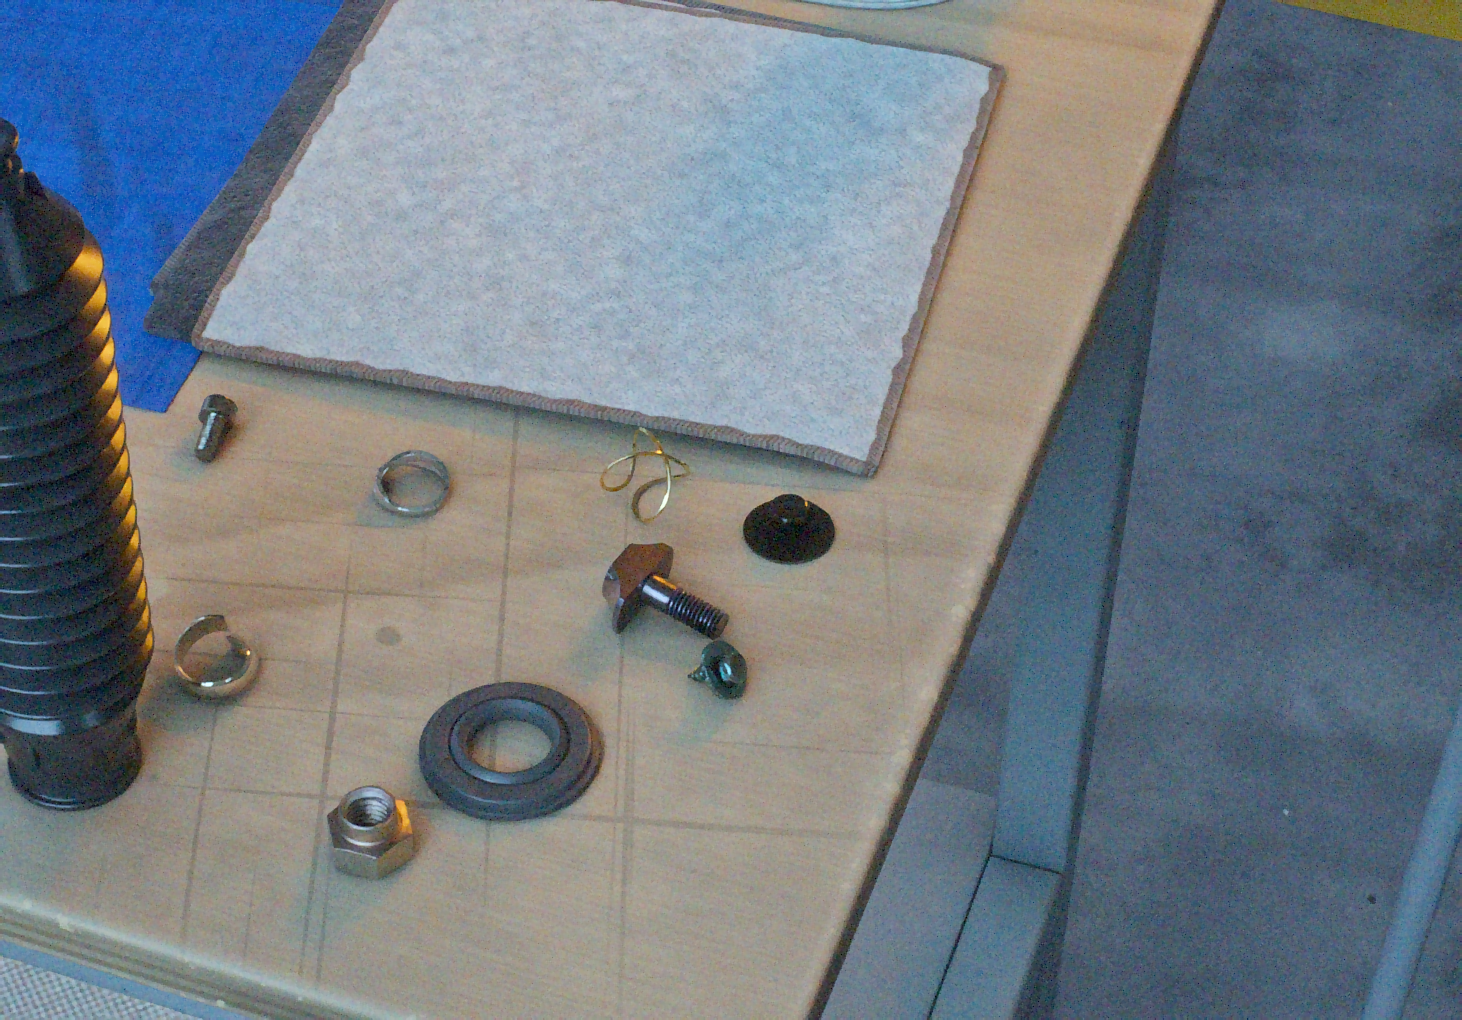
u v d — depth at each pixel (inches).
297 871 29.55
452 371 34.59
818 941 29.06
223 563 32.63
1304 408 80.03
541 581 32.53
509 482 33.64
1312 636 73.92
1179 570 75.51
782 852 29.86
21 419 26.51
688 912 29.29
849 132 38.01
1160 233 47.52
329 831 29.56
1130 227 37.50
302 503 33.33
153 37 39.67
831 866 29.74
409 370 34.61
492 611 32.19
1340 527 76.74
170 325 35.25
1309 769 70.76
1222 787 70.31
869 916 55.28
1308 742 71.38
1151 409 79.87
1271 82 90.77
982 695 72.30
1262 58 91.67
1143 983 66.12
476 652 31.75
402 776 30.48
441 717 30.79
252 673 31.23
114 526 27.90
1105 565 51.24
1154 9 40.63
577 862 29.72
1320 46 92.22
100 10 40.11
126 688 29.07
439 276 35.80
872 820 30.18
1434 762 70.97
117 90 38.80
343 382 34.80
